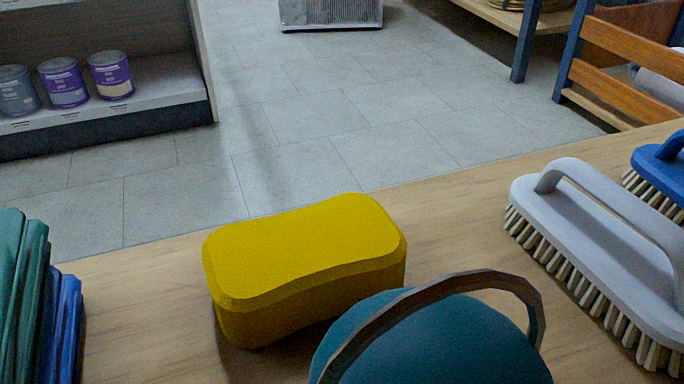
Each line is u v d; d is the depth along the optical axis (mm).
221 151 1439
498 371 143
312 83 1805
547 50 2036
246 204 1236
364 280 322
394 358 147
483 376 141
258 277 307
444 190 457
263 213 1207
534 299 141
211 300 356
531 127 1524
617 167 483
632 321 300
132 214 1211
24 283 266
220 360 315
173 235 1146
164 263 386
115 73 1359
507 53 2014
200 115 1540
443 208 436
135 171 1362
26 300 258
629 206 312
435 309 161
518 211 387
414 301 121
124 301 356
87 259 391
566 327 331
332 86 1782
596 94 1573
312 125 1554
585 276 331
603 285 317
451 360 145
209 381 303
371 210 358
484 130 1513
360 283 323
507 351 151
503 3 1864
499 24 1801
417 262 383
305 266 314
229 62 1979
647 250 334
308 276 308
